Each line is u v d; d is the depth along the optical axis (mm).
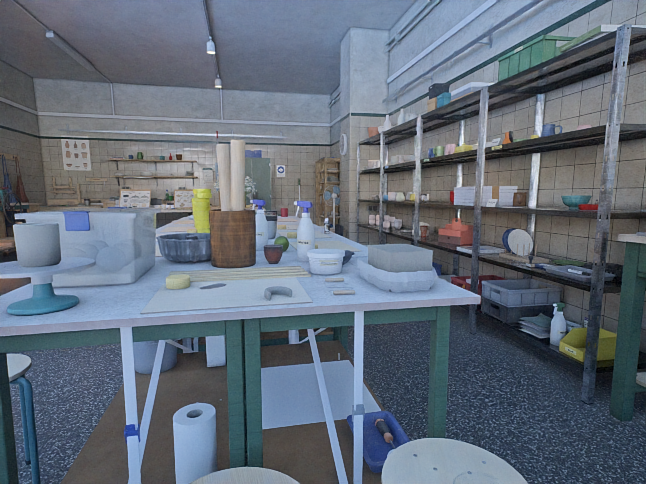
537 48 2326
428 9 4310
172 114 8532
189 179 8774
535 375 2297
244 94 8775
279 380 1771
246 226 1438
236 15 5097
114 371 2361
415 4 4755
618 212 1902
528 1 2942
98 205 8084
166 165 8640
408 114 4308
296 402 1587
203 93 8602
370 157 5752
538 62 2320
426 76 4522
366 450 1290
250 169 8462
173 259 1526
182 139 8637
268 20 5239
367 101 5634
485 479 831
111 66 7182
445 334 1112
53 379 2271
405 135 4957
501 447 1654
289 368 1891
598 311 1929
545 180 2813
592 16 2429
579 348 2201
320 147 9272
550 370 2362
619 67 1776
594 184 2433
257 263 1538
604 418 1873
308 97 9065
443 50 4140
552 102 2736
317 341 2376
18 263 916
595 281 1917
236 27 5461
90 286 1171
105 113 8273
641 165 2156
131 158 8331
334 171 7959
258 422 1033
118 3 4813
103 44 6130
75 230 1111
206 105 8646
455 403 1990
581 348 2202
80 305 975
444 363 1124
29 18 5270
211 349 1896
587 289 1966
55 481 1478
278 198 9230
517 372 2333
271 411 1523
